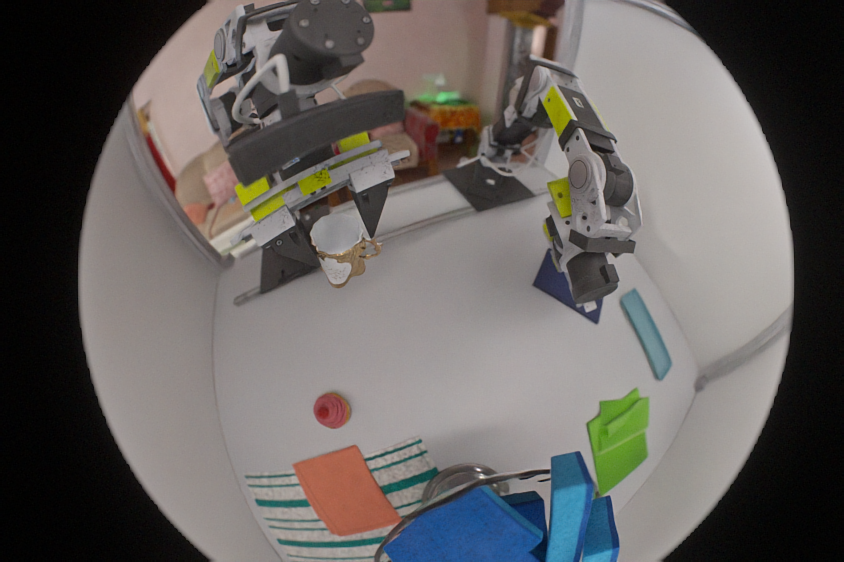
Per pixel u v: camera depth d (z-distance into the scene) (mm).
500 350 398
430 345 404
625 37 155
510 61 1480
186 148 950
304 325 414
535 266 504
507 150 497
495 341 408
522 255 521
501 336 413
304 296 451
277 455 261
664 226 397
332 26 55
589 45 281
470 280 480
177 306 263
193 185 1117
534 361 385
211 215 1342
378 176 195
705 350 289
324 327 415
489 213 598
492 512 83
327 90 1527
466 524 81
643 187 421
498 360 388
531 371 375
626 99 316
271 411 309
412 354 394
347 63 78
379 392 354
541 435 307
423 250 522
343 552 154
